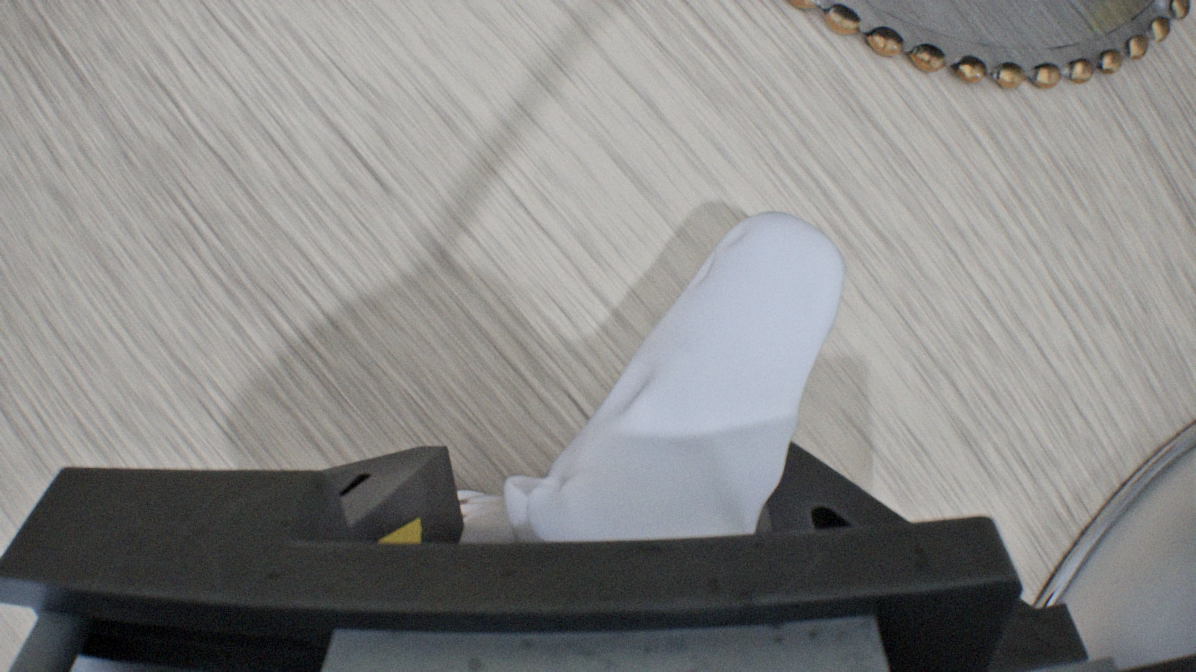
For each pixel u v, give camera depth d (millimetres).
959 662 60
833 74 155
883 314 159
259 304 157
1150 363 160
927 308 158
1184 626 134
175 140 155
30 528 66
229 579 61
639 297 158
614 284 158
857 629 56
